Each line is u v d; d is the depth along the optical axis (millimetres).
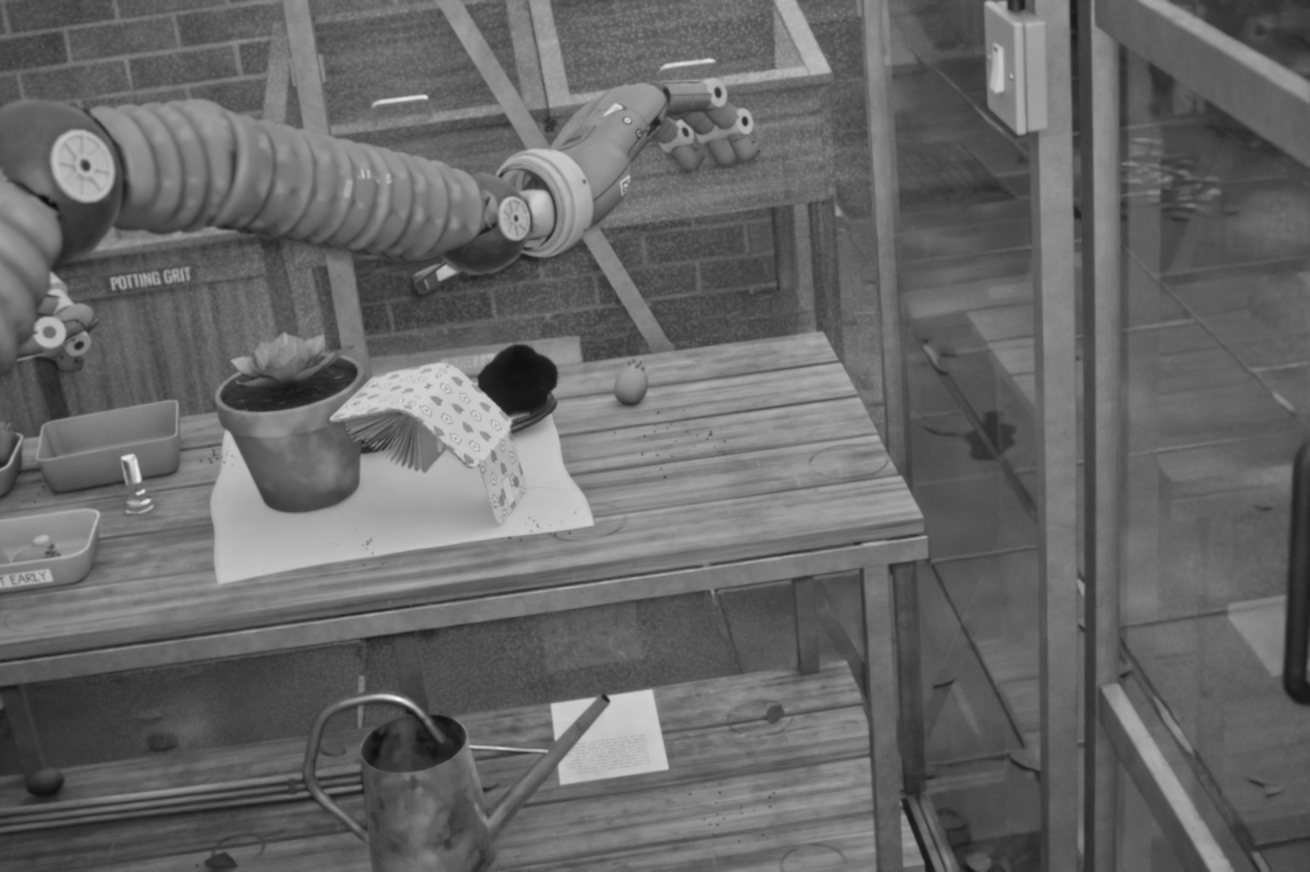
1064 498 1626
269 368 1897
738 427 2022
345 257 2171
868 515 1812
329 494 1930
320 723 2053
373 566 1817
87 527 1912
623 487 1919
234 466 2058
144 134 1273
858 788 2173
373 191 1430
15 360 1188
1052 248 1534
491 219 1528
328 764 2323
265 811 2244
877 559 1807
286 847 2175
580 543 1819
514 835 2156
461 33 2081
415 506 1925
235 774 2322
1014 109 1460
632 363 2088
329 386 1933
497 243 1541
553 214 1588
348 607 1772
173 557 1875
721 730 2309
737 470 1929
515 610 1786
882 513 1813
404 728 2128
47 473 2020
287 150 1369
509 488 1891
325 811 2233
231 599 1784
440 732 2063
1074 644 1687
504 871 2097
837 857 2062
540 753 2076
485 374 2047
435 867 2059
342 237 1436
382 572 1804
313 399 1905
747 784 2202
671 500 1882
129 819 2254
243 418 1871
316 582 1799
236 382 1961
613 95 1717
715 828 2132
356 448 1940
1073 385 1585
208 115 1321
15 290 1169
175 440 2039
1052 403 1589
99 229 1241
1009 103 1471
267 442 1882
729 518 1835
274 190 1364
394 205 1450
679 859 2087
